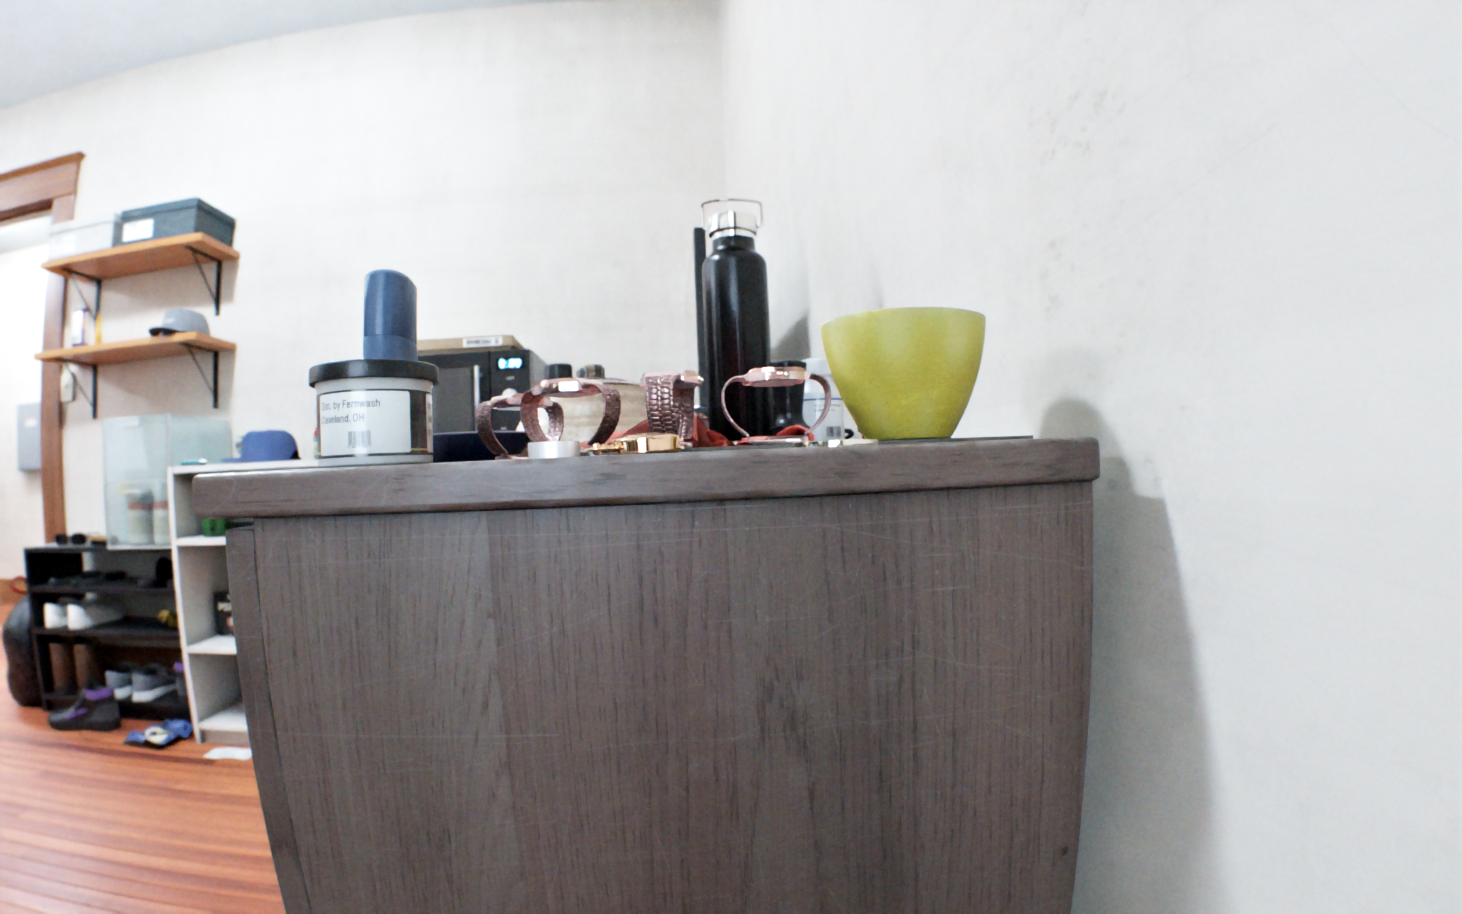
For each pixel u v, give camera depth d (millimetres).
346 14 2229
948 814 341
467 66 2341
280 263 2284
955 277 581
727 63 2230
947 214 585
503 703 321
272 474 302
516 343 2024
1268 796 246
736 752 331
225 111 2253
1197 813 291
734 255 767
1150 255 326
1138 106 316
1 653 2518
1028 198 445
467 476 310
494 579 321
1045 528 344
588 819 325
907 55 635
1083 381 400
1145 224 327
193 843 1245
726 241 779
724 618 330
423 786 317
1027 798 345
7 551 3703
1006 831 344
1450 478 169
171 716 1953
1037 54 406
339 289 2306
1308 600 233
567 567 324
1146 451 343
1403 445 188
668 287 2409
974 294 546
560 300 2377
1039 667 345
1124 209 343
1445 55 147
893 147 706
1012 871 344
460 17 2336
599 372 723
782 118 1315
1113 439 372
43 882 967
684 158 2413
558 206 2375
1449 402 168
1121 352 360
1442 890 153
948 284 597
